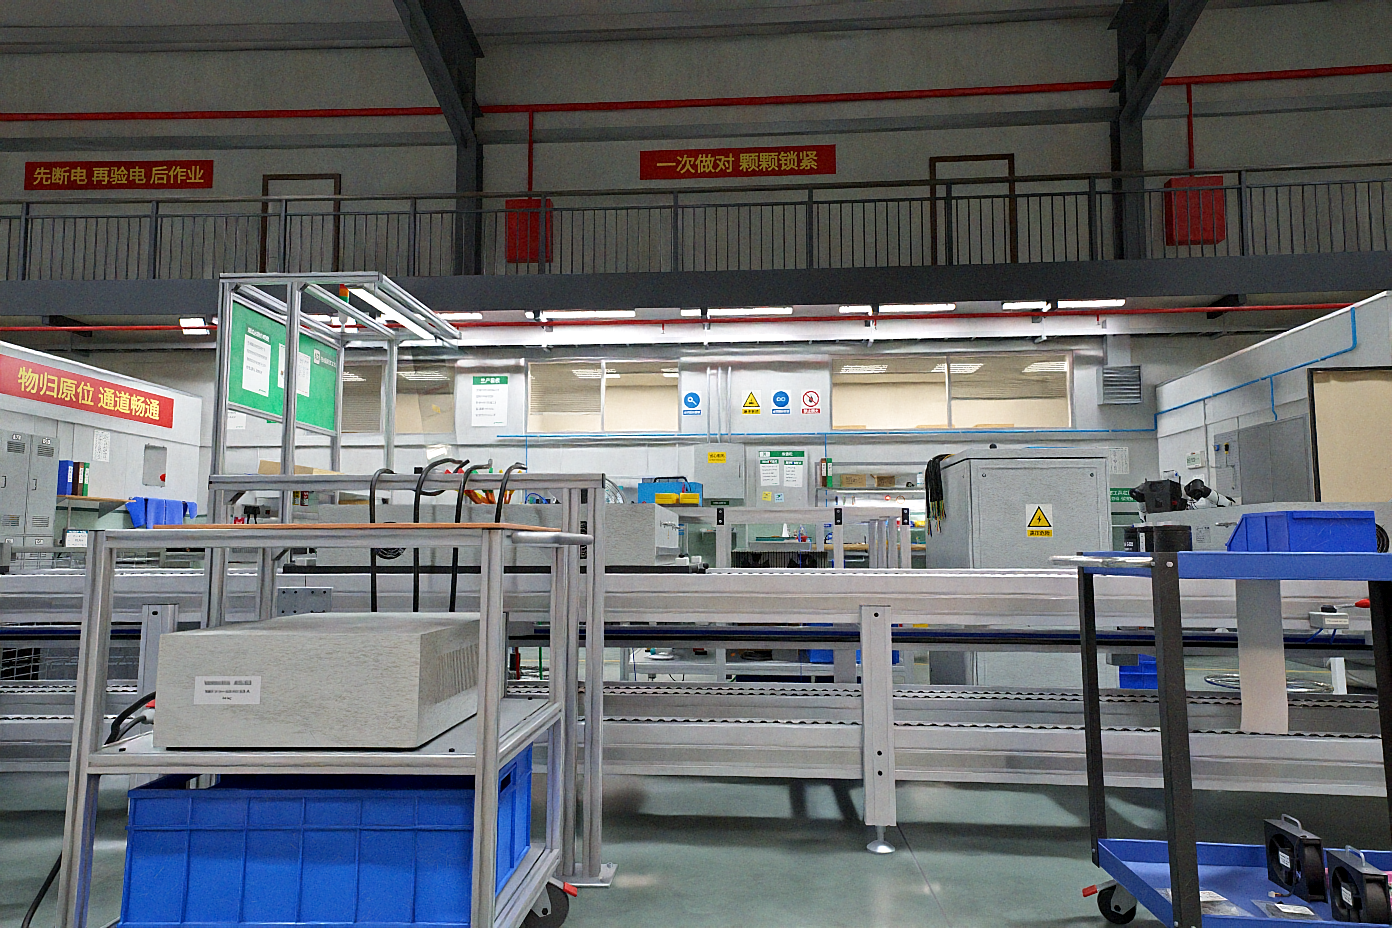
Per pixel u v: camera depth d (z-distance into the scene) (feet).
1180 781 5.366
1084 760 7.939
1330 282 30.420
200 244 40.433
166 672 4.936
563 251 39.238
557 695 6.418
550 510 8.543
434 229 39.745
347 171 40.278
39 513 25.519
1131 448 32.438
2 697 10.795
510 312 33.255
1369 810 9.444
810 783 10.162
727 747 8.166
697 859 7.677
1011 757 7.983
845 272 31.607
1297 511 5.651
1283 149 37.459
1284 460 22.238
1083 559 6.001
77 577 8.746
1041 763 7.961
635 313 33.348
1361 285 30.342
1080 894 6.989
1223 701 10.119
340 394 16.172
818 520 15.782
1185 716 5.397
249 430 34.835
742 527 33.150
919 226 38.229
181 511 33.153
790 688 10.794
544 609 8.401
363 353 34.807
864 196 38.519
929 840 8.211
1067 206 37.864
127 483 31.018
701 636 10.787
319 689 4.869
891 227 38.310
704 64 39.574
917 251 38.134
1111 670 12.502
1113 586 8.061
